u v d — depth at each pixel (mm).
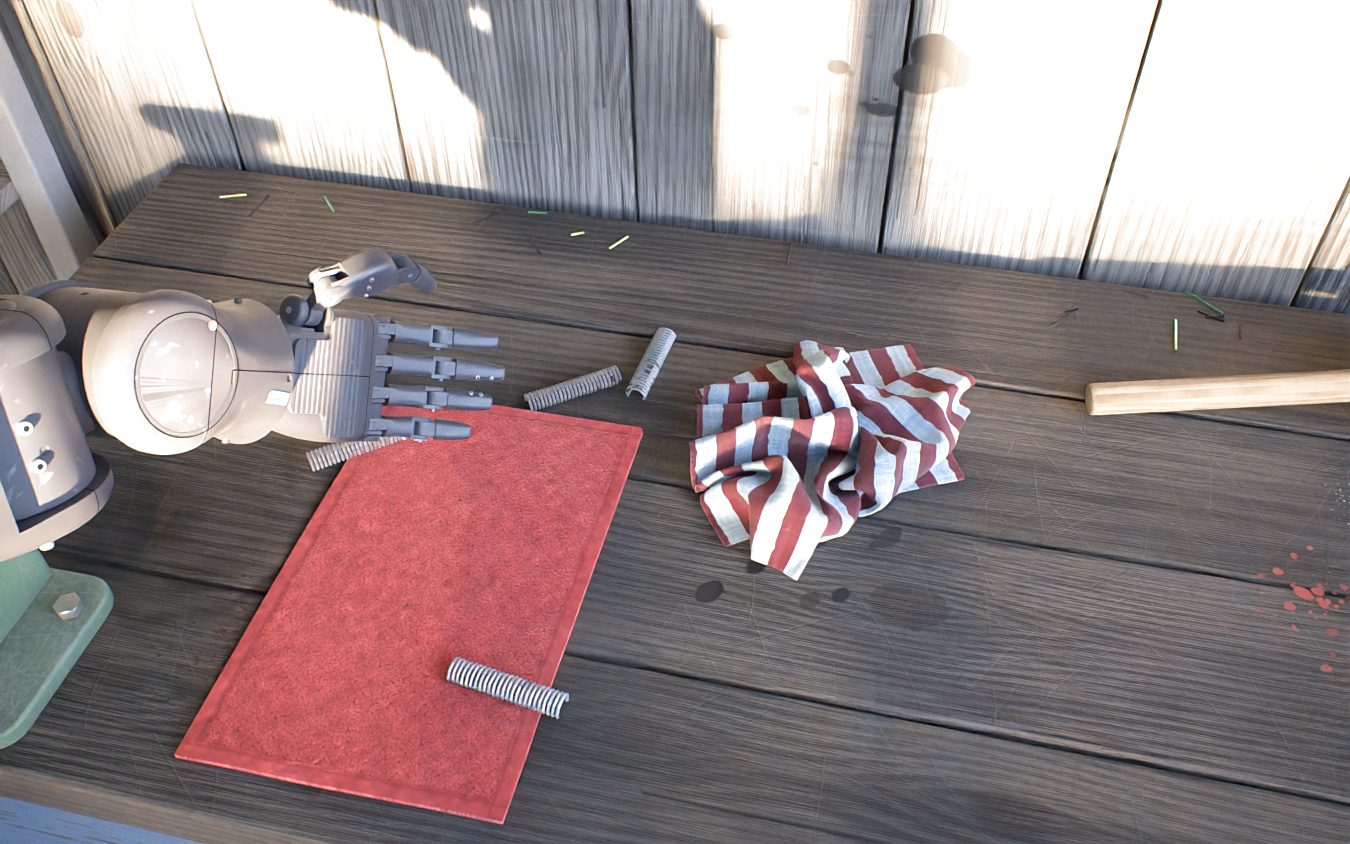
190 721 750
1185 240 1035
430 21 1053
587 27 1022
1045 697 758
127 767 728
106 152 1249
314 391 671
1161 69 934
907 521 864
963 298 1041
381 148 1163
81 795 725
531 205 1172
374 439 735
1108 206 1028
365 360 711
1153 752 730
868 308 1032
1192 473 894
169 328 541
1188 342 998
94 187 1288
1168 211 1019
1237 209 1003
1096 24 921
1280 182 977
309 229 1120
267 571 833
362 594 813
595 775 722
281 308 662
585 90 1066
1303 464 900
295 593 814
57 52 1170
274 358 609
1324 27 884
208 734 738
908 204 1072
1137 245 1049
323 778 716
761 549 828
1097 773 721
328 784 713
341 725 742
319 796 714
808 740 738
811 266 1075
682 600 813
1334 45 892
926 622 799
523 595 811
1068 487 885
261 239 1110
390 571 827
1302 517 863
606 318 1025
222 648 789
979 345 997
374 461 901
